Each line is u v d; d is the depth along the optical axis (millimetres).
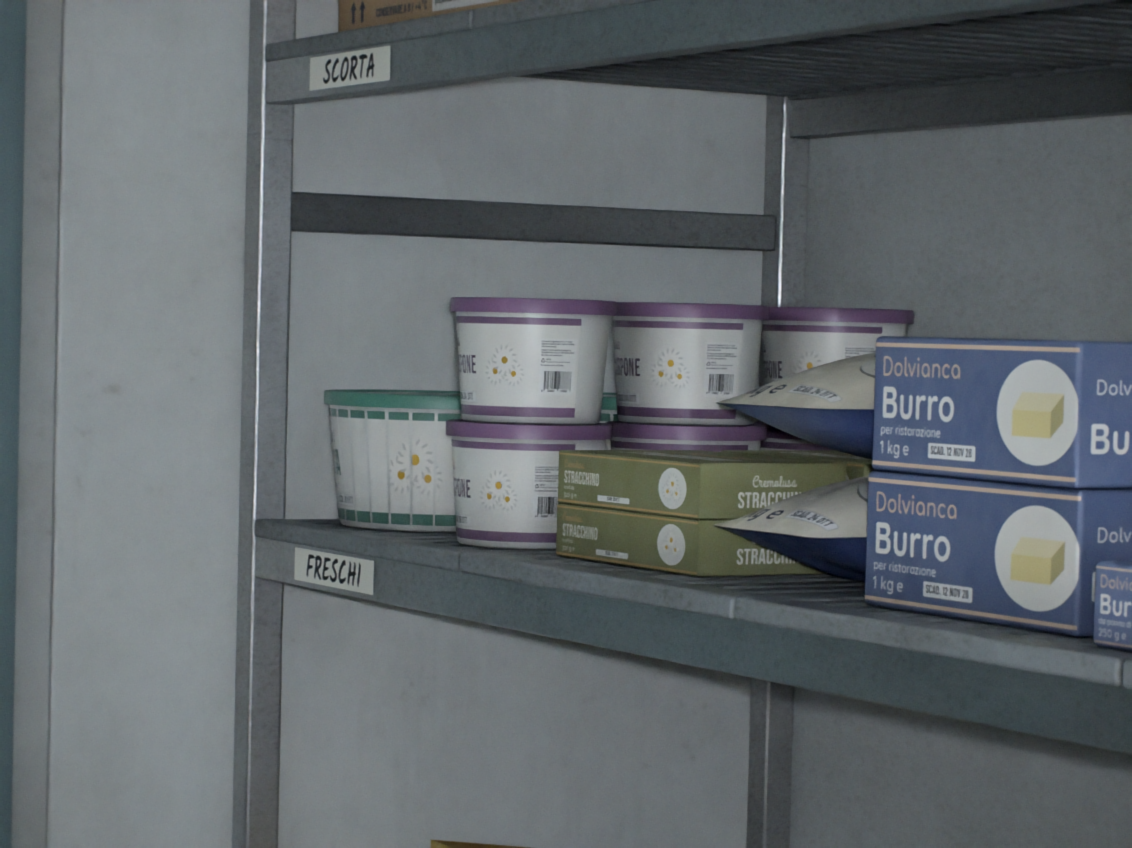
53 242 2244
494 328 2013
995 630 1538
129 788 2295
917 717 2435
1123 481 1519
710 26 1723
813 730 2562
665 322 2071
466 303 2024
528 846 2474
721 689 2563
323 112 2353
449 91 2408
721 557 1835
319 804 2377
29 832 2253
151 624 2299
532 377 2010
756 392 1760
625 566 1917
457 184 2415
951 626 1549
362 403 2167
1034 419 1534
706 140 2532
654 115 2505
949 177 2402
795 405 1707
